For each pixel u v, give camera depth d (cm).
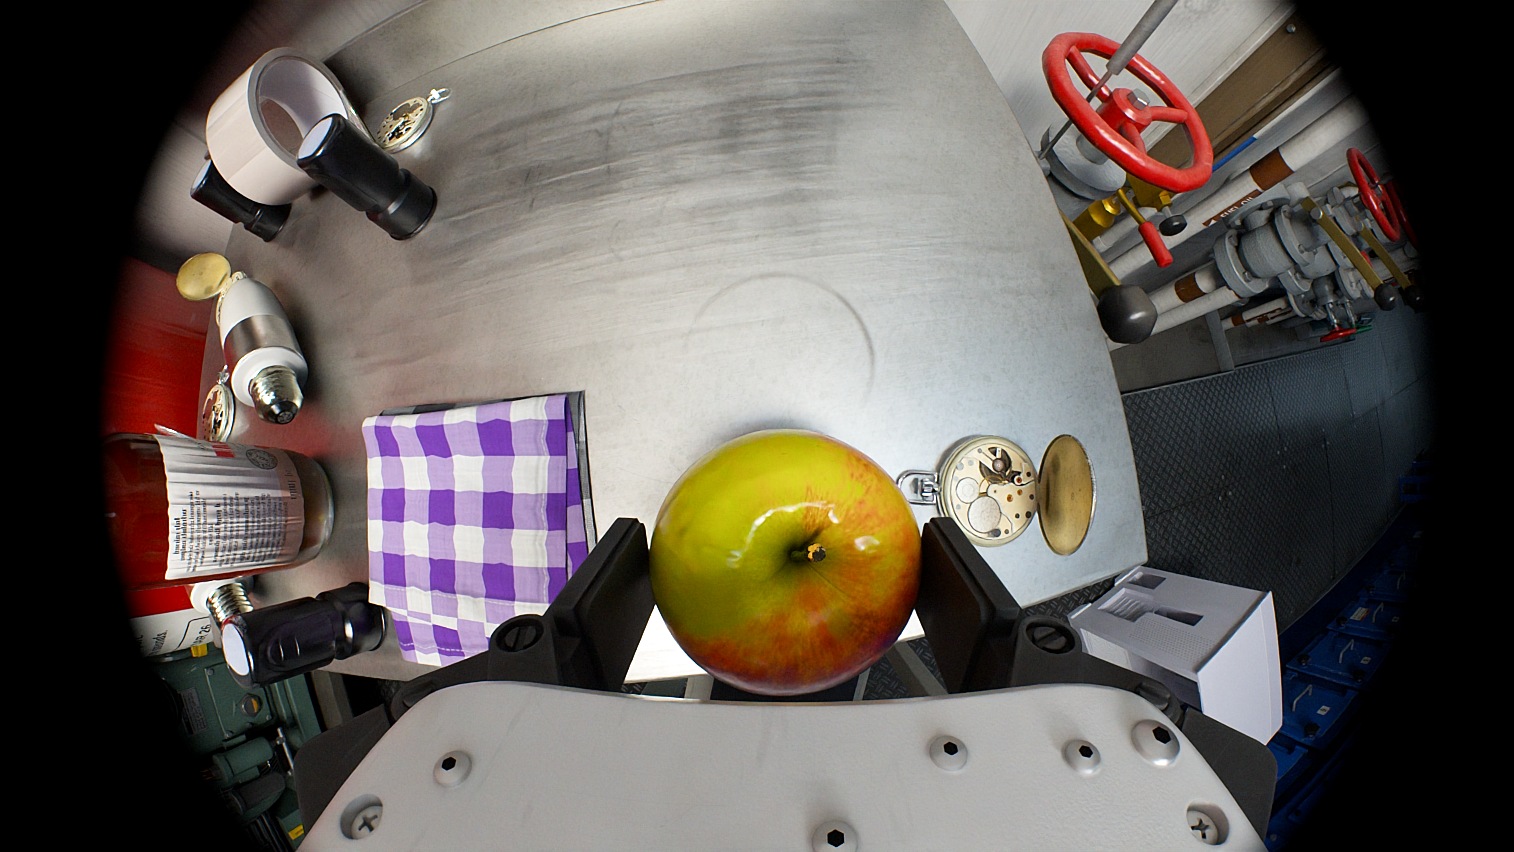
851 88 18.4
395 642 14.5
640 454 15.8
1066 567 15.2
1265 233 36.8
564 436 15.2
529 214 17.3
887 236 17.1
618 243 17.1
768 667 8.2
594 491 15.6
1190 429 104.8
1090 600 97.9
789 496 8.8
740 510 8.8
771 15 19.4
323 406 16.0
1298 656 76.8
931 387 16.2
